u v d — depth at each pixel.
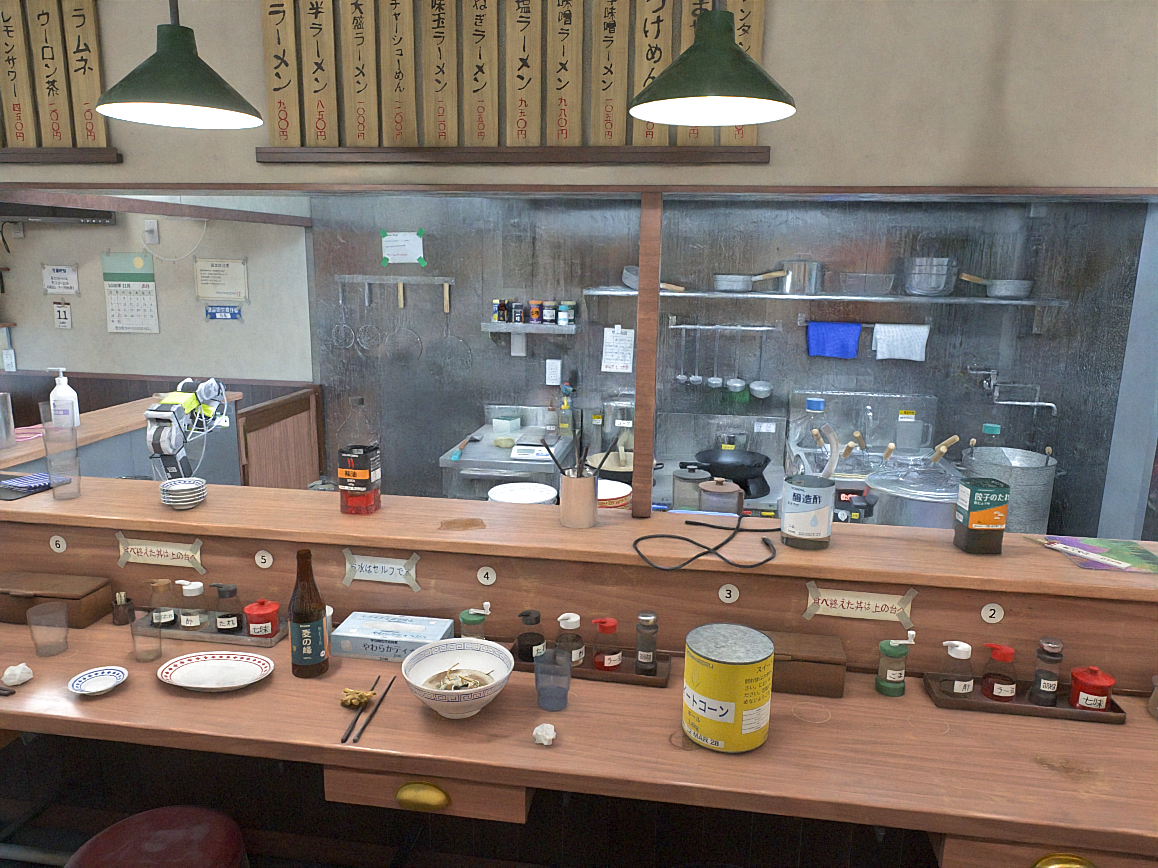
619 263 3.981
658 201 1.773
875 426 3.855
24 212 4.137
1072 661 1.621
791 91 1.693
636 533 1.815
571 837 2.134
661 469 3.928
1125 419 3.121
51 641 1.761
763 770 1.357
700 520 1.913
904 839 1.996
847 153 1.701
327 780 1.432
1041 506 3.431
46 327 4.512
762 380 3.993
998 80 1.632
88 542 1.904
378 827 2.217
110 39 1.883
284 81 1.826
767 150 1.699
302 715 1.495
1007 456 3.716
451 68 1.767
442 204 4.050
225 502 1.988
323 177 1.875
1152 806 1.284
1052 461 3.526
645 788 1.331
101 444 2.780
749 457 3.707
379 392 4.300
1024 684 1.623
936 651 1.658
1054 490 3.831
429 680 1.550
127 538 1.887
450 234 4.074
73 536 1.907
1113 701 1.553
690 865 1.522
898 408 3.823
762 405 4.018
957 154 1.671
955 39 1.629
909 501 2.076
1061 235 3.667
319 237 4.177
